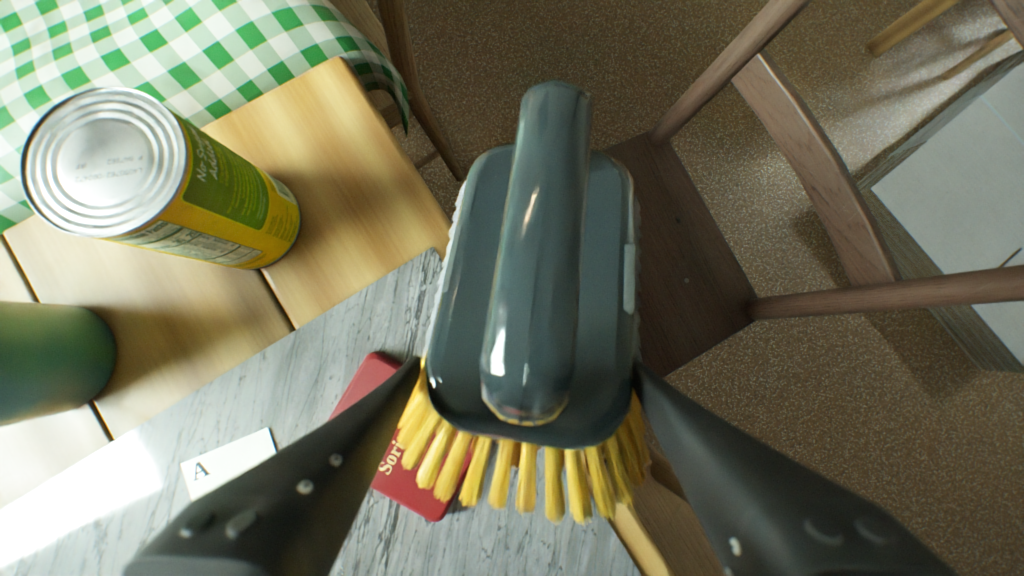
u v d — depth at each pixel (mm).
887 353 1042
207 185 182
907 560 54
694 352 564
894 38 1078
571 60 1099
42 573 234
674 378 1007
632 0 1131
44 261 258
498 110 1071
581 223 98
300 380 254
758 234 1065
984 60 1163
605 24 1118
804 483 68
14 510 238
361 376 245
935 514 998
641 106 1093
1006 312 962
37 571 234
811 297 469
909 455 1013
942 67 1153
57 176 166
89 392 240
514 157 107
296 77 282
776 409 1010
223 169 193
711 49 1124
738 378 1015
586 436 114
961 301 333
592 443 114
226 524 62
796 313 493
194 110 272
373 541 245
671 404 100
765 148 1096
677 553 530
